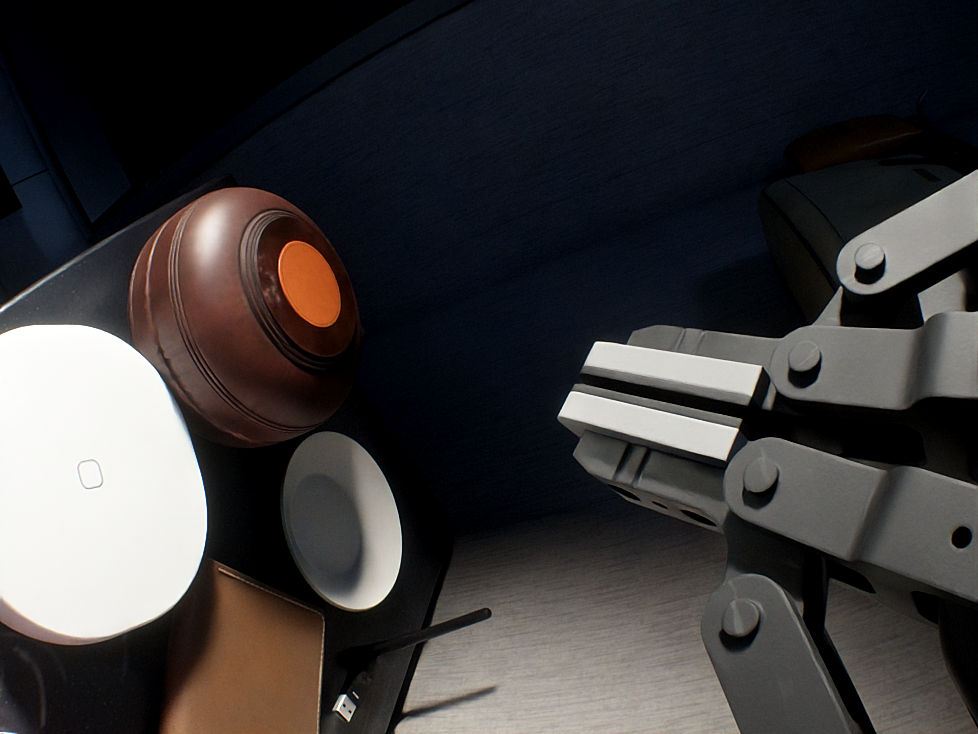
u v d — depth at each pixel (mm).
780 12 775
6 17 962
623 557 419
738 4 785
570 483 522
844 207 426
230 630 258
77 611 174
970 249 71
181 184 1097
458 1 857
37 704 168
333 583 343
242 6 915
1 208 985
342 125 999
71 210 1172
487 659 393
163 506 228
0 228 982
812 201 458
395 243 1090
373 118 984
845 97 814
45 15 954
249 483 328
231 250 256
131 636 225
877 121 708
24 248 1034
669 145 919
